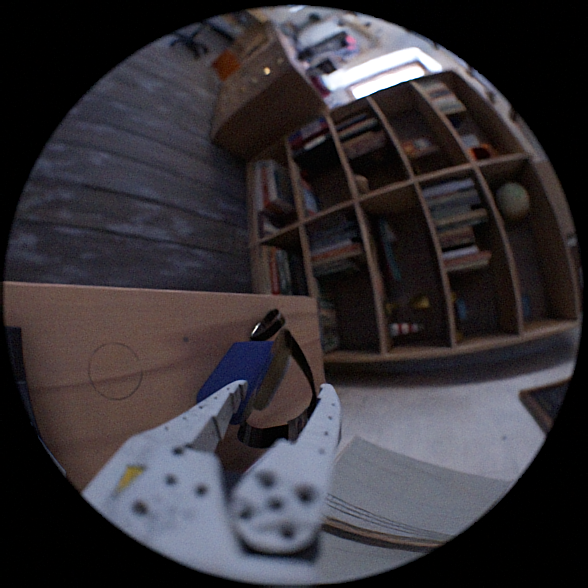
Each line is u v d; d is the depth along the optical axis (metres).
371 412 0.655
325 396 0.091
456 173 0.641
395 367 1.074
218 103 1.257
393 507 0.144
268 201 1.331
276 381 0.081
